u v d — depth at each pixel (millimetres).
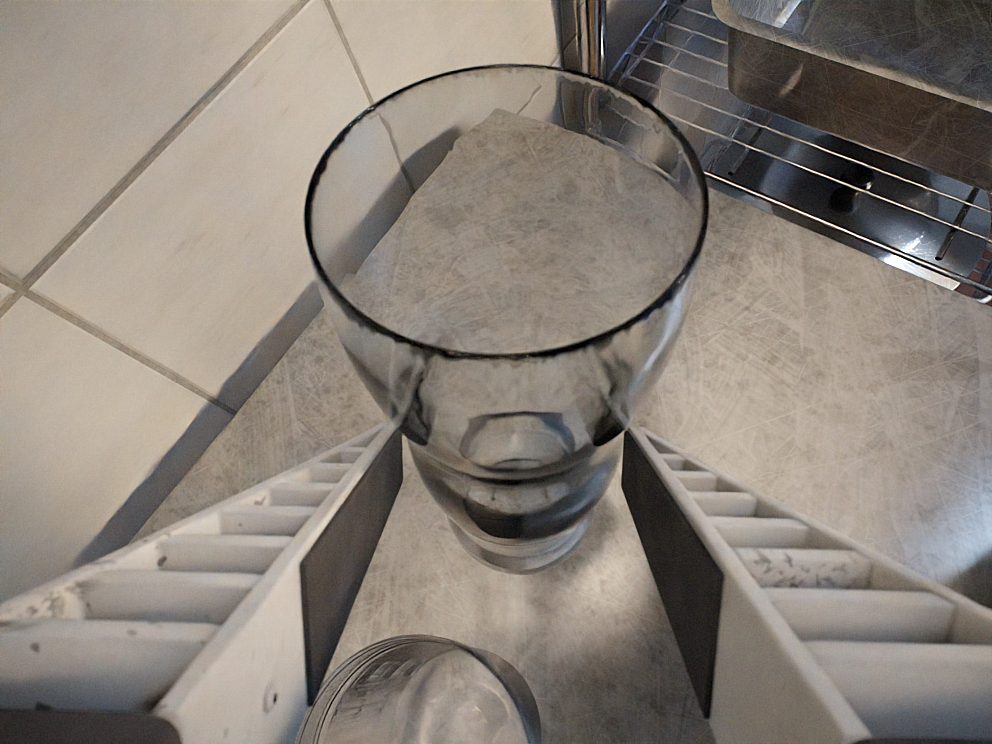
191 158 303
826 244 361
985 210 511
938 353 328
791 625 78
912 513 301
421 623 316
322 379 378
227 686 66
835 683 67
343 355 382
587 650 300
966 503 299
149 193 294
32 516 329
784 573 89
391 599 323
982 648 68
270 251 376
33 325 280
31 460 312
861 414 322
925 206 788
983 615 74
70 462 332
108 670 69
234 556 91
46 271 273
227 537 93
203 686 61
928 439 313
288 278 401
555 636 305
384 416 362
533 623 309
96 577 81
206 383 387
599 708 290
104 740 53
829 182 817
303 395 376
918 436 314
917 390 322
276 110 330
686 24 754
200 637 68
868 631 78
